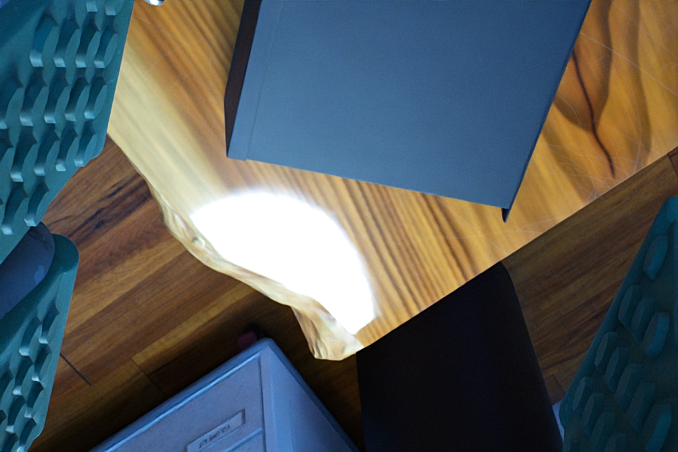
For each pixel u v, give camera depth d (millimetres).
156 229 1707
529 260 1826
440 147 647
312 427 1765
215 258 733
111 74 96
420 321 1669
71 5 82
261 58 602
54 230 1686
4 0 75
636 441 78
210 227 717
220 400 1730
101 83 95
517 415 1547
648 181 1767
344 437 1866
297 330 1850
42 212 91
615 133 714
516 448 1502
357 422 1983
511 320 1700
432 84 624
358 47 606
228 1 634
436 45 611
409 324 1676
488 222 741
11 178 83
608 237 1820
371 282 758
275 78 610
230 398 1720
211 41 646
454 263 757
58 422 1900
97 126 99
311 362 1893
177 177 694
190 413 1753
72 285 109
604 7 664
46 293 104
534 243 1808
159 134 676
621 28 673
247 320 1826
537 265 1834
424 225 736
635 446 78
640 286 90
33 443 1919
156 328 1813
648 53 685
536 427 1550
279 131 629
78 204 1666
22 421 112
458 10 601
